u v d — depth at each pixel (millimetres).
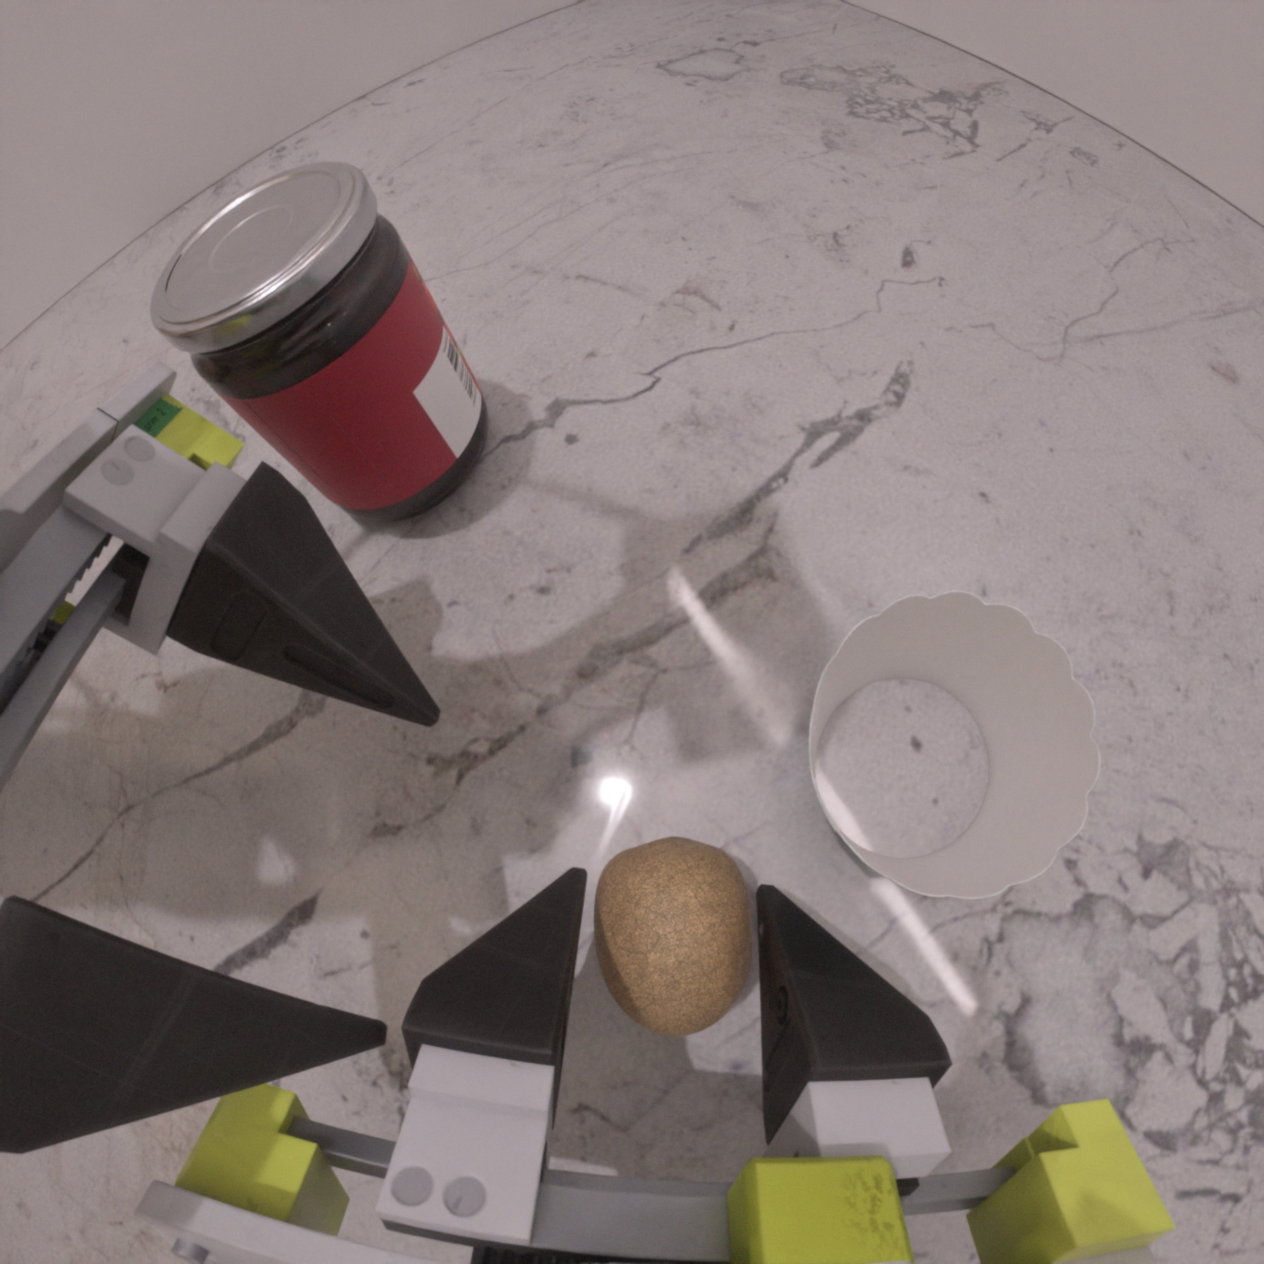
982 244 242
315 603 111
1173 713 163
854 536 201
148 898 193
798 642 192
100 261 380
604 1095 154
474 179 313
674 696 192
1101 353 213
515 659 204
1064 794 129
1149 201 242
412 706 127
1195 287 219
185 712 218
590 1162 147
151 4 268
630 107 321
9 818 216
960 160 266
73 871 201
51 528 81
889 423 214
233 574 98
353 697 124
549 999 98
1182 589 176
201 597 102
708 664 194
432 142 342
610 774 187
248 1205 67
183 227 372
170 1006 60
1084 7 232
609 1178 84
